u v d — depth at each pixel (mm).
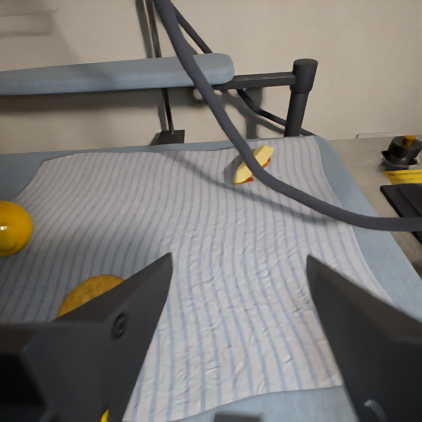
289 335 213
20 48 508
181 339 216
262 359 201
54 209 341
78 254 286
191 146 434
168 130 639
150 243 291
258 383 190
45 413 54
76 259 281
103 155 426
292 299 234
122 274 264
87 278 263
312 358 199
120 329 81
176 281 255
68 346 61
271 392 187
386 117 623
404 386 60
